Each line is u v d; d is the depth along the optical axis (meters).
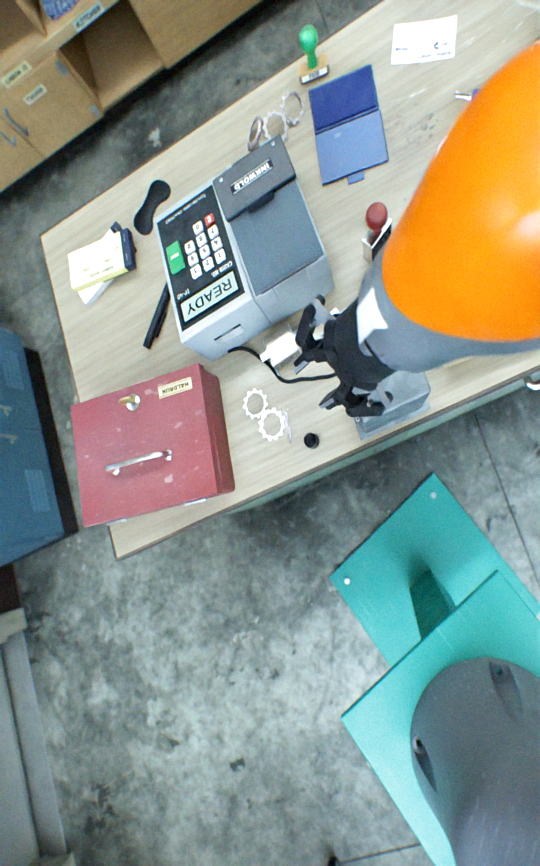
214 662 1.651
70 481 1.881
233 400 0.716
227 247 0.628
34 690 1.854
